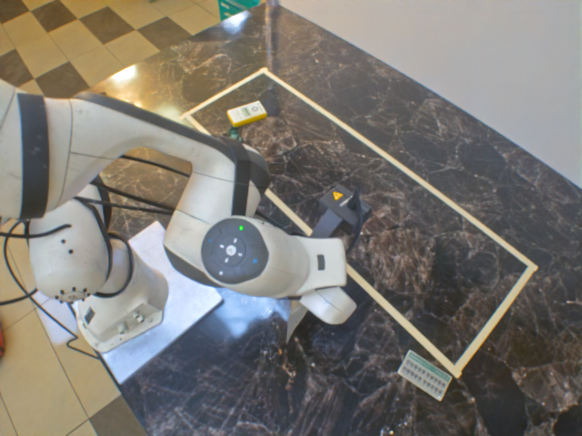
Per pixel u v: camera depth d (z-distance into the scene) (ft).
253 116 3.658
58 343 5.036
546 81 2.957
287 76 4.105
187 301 2.667
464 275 2.808
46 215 1.574
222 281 1.175
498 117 3.542
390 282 2.787
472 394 2.342
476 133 3.630
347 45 4.436
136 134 1.099
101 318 2.318
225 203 1.390
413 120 3.723
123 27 9.436
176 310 2.630
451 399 2.331
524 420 2.235
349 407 2.323
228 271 1.164
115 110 1.047
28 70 8.553
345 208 1.727
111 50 8.855
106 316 2.314
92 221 1.671
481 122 3.717
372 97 3.910
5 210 0.885
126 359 2.441
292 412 2.312
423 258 2.891
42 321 5.205
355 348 2.528
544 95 3.044
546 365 2.421
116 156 1.083
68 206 1.622
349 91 3.962
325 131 3.637
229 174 1.386
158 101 3.906
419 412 2.295
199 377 2.430
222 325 2.622
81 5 10.250
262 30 4.626
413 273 2.824
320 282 1.528
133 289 2.267
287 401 2.348
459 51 3.438
